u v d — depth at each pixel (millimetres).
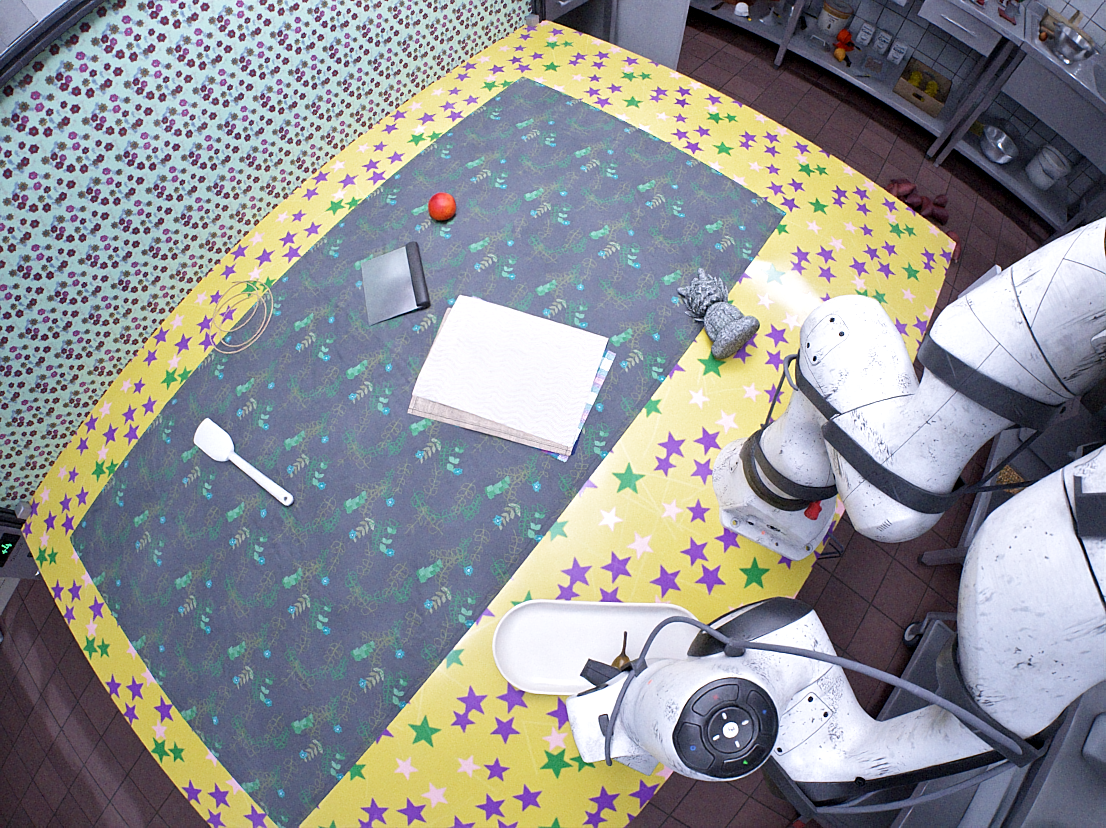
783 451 532
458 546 723
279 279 881
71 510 735
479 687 658
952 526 1563
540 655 668
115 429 788
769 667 299
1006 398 265
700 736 267
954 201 2085
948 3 1446
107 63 470
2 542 801
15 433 652
